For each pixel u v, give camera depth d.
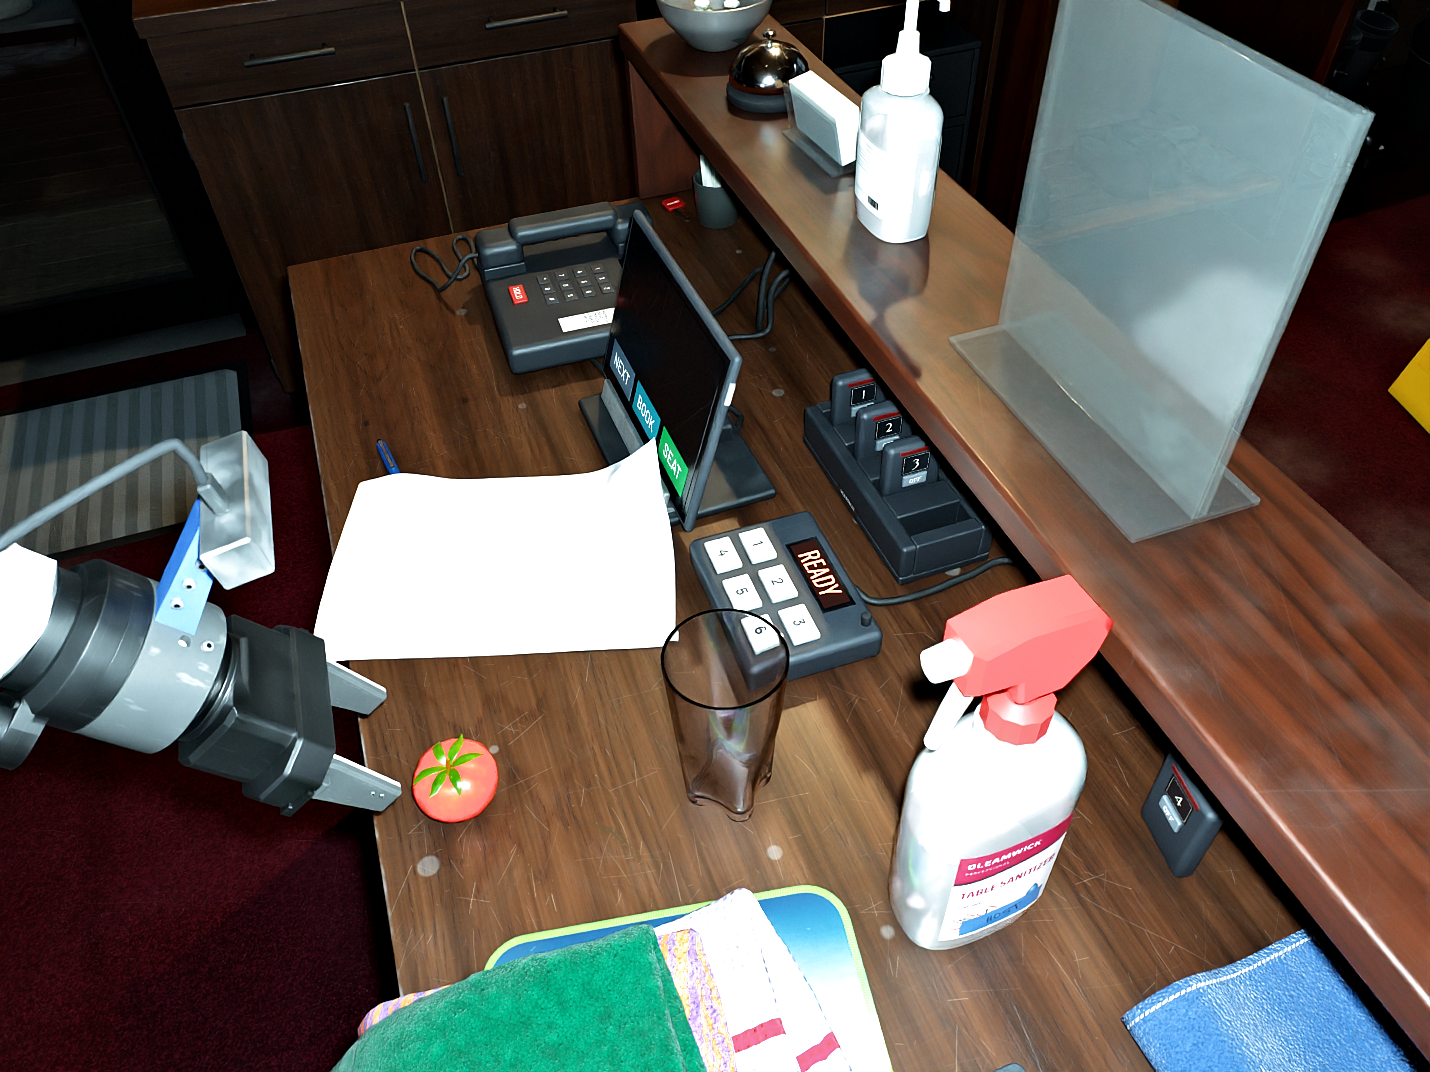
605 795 0.759
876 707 0.805
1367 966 0.469
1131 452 0.684
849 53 2.375
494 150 2.246
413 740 0.797
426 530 0.946
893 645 0.846
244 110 2.034
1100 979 0.659
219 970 1.624
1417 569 2.113
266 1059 1.531
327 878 1.723
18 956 1.650
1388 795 0.508
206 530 0.515
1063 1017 0.644
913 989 0.658
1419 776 0.515
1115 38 3.036
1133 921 0.684
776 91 1.034
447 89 2.133
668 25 1.215
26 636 0.501
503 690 0.826
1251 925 0.680
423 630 0.871
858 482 0.914
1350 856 0.487
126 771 1.877
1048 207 2.714
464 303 1.208
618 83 2.241
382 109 2.116
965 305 0.806
